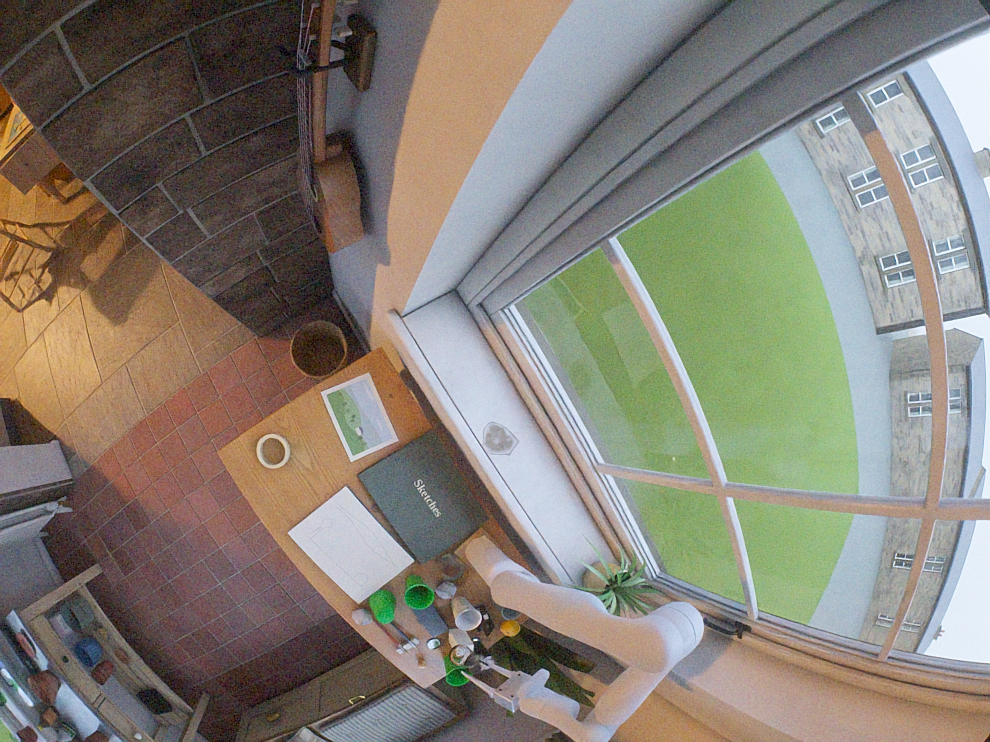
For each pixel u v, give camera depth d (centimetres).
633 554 73.8
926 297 11.6
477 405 78.2
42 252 88.4
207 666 109.3
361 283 93.0
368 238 63.6
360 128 38.9
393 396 96.8
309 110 29.8
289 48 33.5
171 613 109.0
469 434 76.9
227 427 138.6
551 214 42.1
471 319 79.8
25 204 73.5
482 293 70.0
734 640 53.7
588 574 80.5
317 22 18.4
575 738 40.0
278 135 51.6
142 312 124.1
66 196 94.9
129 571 102.9
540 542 79.9
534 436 82.2
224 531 130.9
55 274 95.7
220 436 136.7
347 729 92.5
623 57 17.5
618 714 36.7
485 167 28.0
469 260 61.0
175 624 108.1
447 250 47.5
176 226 53.0
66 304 100.6
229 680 112.4
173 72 22.6
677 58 17.7
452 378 76.9
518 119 22.1
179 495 124.2
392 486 92.0
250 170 55.4
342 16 24.6
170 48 18.6
